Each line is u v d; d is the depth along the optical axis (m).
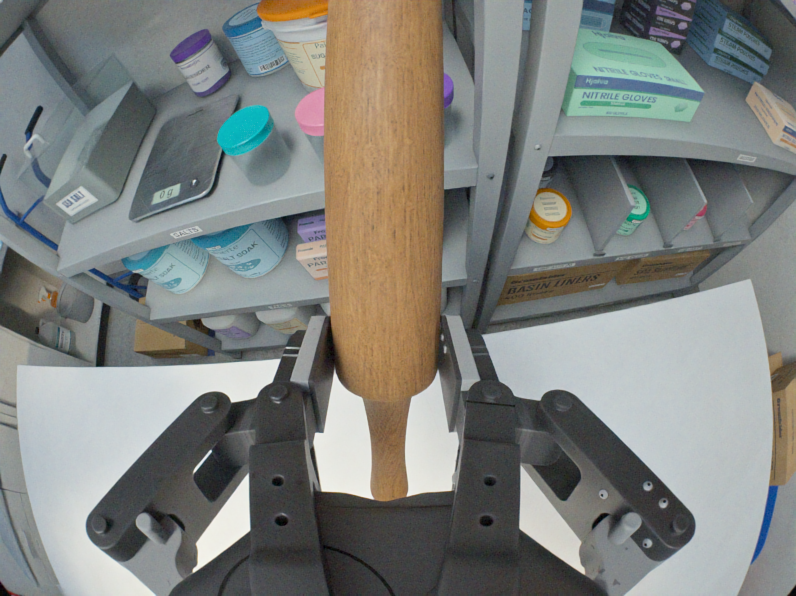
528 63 0.291
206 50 0.482
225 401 0.082
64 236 0.523
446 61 0.501
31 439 0.467
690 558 0.258
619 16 0.471
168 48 0.536
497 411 0.081
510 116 0.333
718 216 0.632
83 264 0.493
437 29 0.087
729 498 0.279
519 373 0.422
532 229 0.702
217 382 0.468
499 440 0.073
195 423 0.074
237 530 0.385
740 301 0.392
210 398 0.080
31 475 0.426
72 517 0.386
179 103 0.589
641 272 0.977
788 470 0.275
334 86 0.090
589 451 0.067
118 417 0.466
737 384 0.348
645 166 0.702
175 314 0.816
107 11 0.349
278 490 0.056
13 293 1.024
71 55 0.393
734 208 0.556
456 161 0.420
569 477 0.081
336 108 0.091
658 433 0.359
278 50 0.519
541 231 0.684
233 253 0.693
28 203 0.778
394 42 0.081
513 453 0.064
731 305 0.394
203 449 0.069
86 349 1.325
